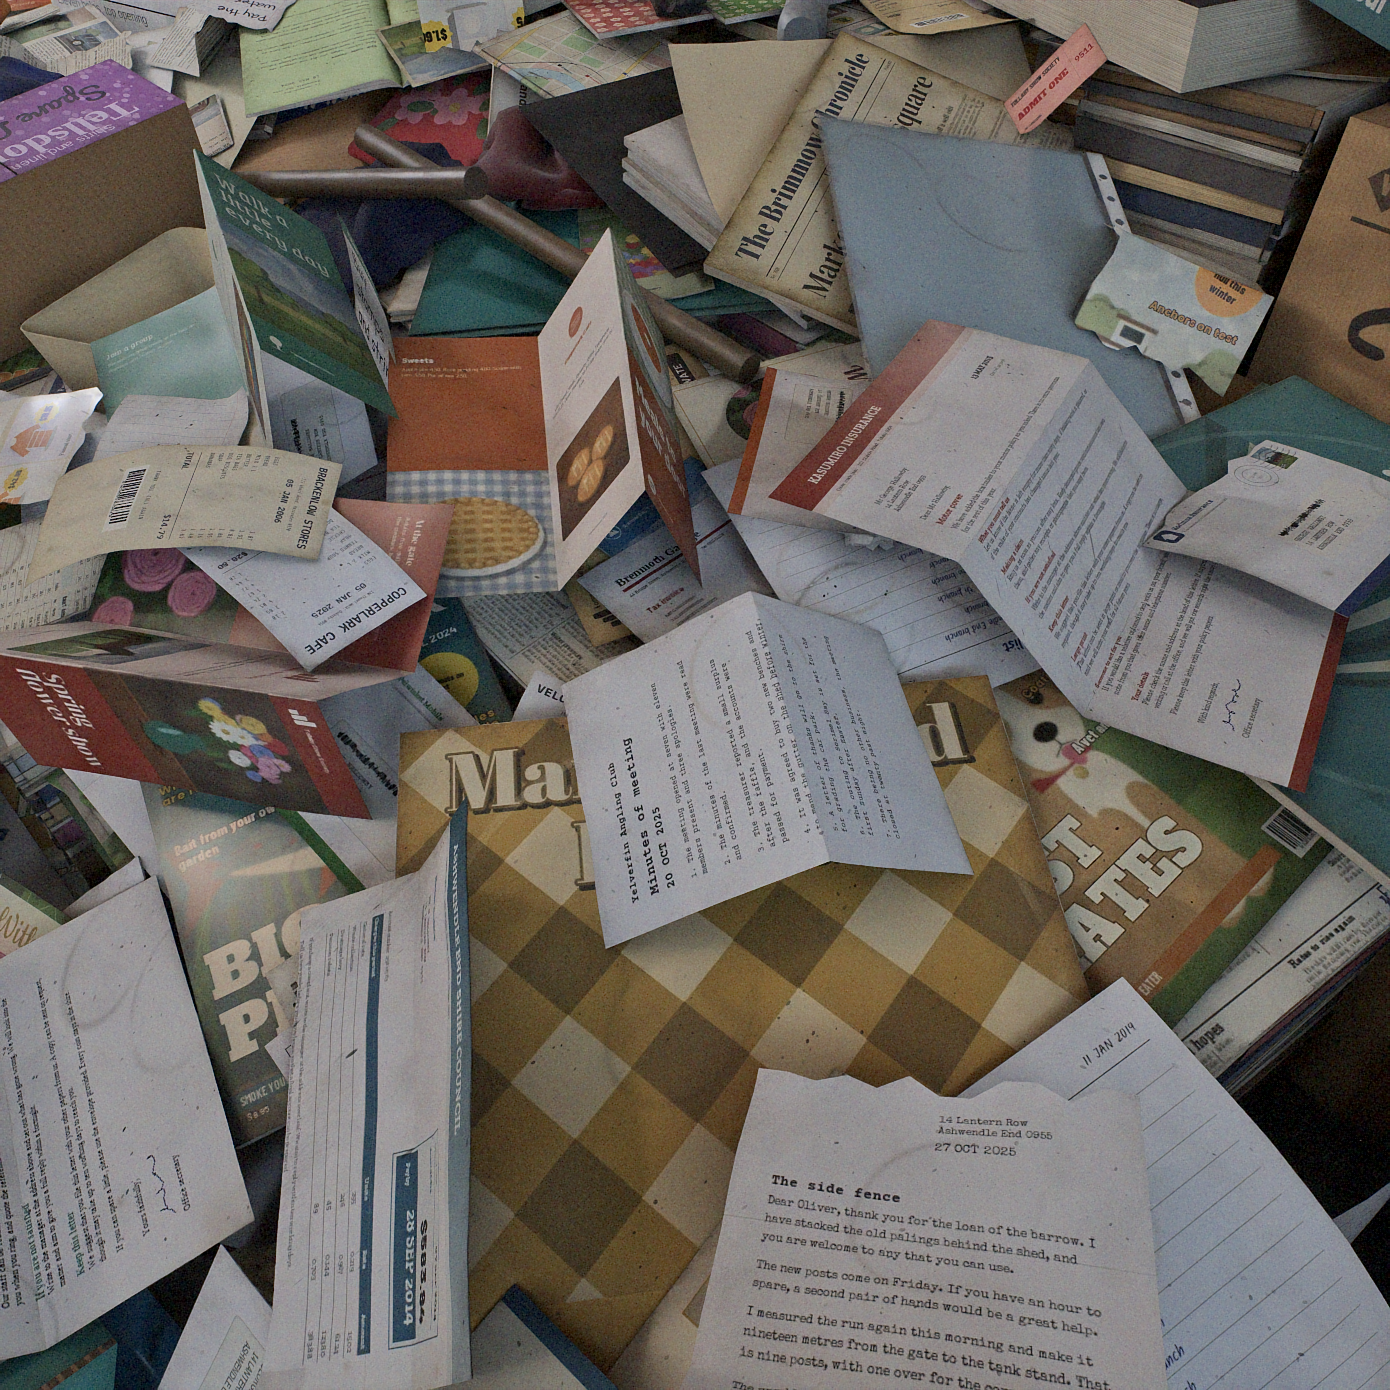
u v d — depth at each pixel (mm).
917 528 516
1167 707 522
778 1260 384
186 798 620
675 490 646
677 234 828
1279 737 505
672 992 490
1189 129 773
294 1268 448
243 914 584
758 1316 369
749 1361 359
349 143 1081
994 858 526
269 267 678
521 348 729
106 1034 561
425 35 989
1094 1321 347
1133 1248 365
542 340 728
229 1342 460
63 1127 534
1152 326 724
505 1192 445
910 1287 366
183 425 707
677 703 538
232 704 522
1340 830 478
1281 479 641
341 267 888
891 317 699
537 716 589
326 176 890
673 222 835
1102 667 540
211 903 588
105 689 539
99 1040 559
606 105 906
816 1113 430
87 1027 564
